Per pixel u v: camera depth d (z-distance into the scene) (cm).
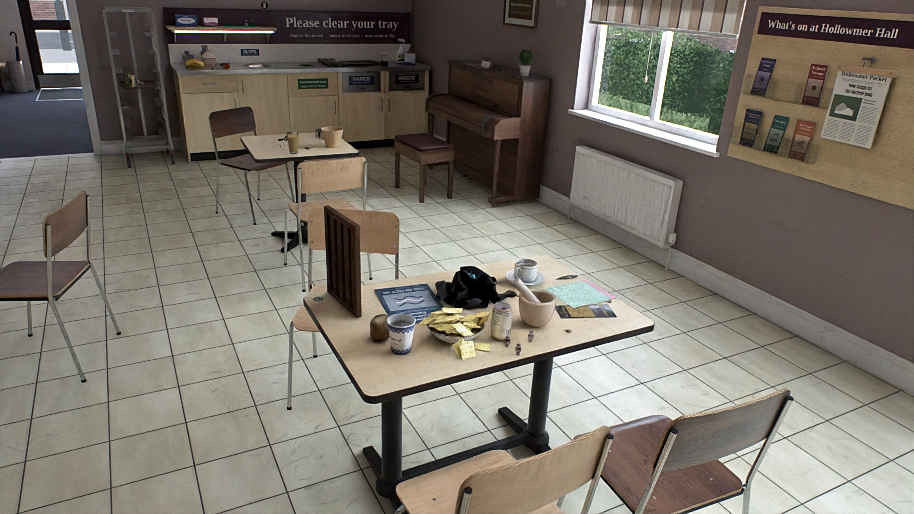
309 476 252.7
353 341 206.7
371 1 753.0
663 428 218.0
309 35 730.8
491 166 608.1
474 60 666.3
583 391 313.9
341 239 218.7
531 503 155.1
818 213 355.4
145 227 493.2
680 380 326.3
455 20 689.8
